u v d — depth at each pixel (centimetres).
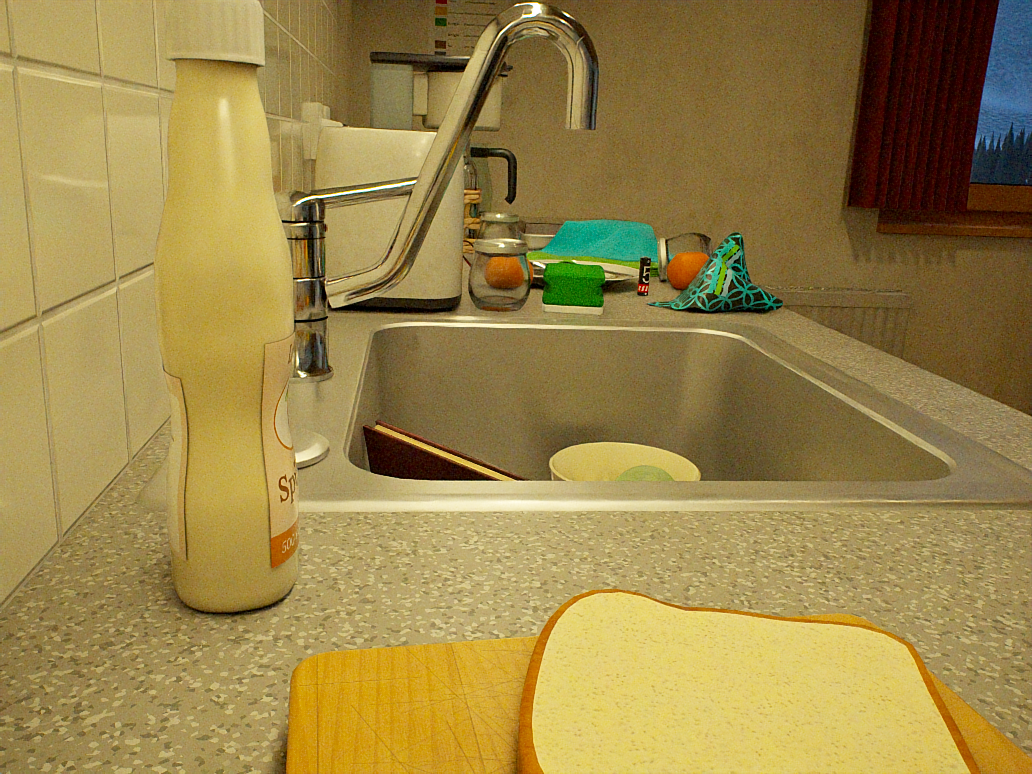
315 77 136.8
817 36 241.8
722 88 242.8
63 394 39.1
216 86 30.8
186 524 32.7
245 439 32.5
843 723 23.2
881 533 44.1
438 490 46.4
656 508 45.7
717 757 21.7
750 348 87.8
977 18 236.1
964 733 25.1
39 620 32.9
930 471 57.1
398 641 32.6
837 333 95.7
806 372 76.2
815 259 258.3
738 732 22.7
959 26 237.3
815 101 246.4
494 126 163.0
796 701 24.1
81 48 40.7
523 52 234.9
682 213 250.7
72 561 37.5
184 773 25.4
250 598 33.6
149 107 51.2
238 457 32.5
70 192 39.6
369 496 44.8
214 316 30.5
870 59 241.0
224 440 32.3
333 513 43.6
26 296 35.2
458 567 38.5
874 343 257.0
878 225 256.8
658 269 131.7
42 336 36.8
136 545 39.3
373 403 79.4
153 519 42.0
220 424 32.1
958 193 249.9
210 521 32.4
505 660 27.7
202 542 32.7
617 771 21.0
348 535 41.2
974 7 236.6
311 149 131.6
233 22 30.4
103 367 44.2
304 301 64.5
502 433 93.5
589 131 242.0
